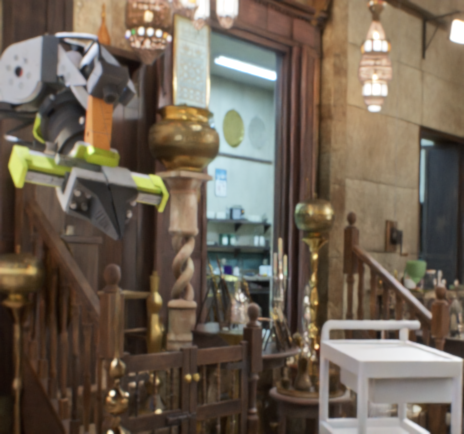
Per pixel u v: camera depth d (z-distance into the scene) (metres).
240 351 3.681
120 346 3.109
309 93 6.309
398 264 7.487
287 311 6.428
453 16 8.071
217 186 10.080
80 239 3.984
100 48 0.820
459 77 8.320
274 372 5.052
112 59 0.881
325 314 6.661
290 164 6.310
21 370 3.384
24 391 3.666
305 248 6.316
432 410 5.422
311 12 6.433
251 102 10.544
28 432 3.635
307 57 6.214
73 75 0.841
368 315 7.115
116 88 0.812
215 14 5.675
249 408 3.753
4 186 3.666
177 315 4.930
